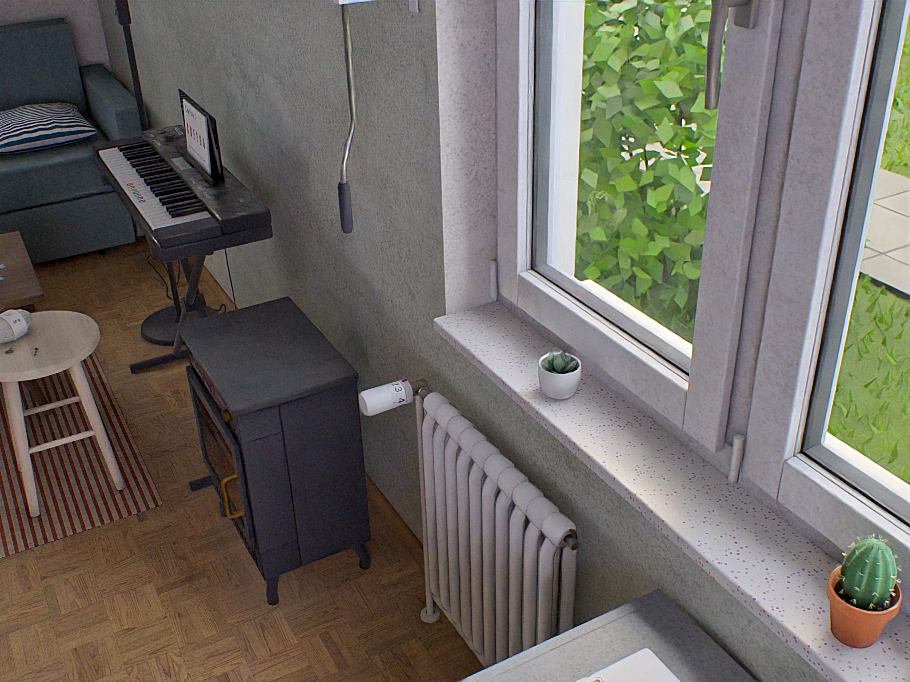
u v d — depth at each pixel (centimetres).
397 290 206.2
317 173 231.8
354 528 226.8
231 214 233.1
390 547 243.6
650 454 146.8
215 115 302.3
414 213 188.0
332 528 223.4
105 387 311.3
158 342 334.7
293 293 276.8
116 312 357.5
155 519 255.0
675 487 139.8
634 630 134.1
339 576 235.1
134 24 376.4
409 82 174.8
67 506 259.5
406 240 194.9
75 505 259.8
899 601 109.5
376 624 221.2
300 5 212.8
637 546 147.3
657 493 138.8
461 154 173.4
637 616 136.3
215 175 257.0
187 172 259.7
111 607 227.5
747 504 136.1
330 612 224.8
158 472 272.7
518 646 176.1
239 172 294.6
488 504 169.8
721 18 108.7
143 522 254.0
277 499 211.9
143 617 224.6
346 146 165.9
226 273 346.1
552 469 165.2
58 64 412.7
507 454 179.4
